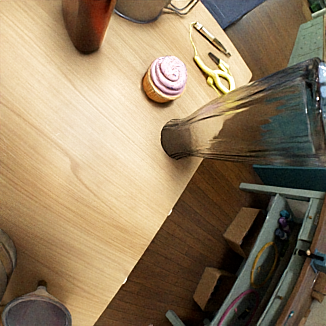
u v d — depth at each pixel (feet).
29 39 0.529
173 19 0.867
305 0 11.572
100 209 0.702
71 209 0.643
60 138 0.619
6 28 0.473
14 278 0.516
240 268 5.244
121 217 0.748
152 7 0.677
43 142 0.588
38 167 0.580
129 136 0.762
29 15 0.513
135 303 3.447
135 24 0.755
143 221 0.802
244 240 5.114
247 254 4.693
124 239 0.755
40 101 0.575
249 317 3.775
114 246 0.732
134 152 0.775
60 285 0.608
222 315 3.137
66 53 0.610
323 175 3.723
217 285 4.730
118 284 0.738
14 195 0.536
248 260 3.513
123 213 0.753
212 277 4.123
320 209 3.011
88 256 0.673
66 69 0.616
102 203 0.706
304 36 7.691
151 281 3.650
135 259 0.783
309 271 2.520
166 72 0.650
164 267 3.820
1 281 0.352
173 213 3.916
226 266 4.963
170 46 0.861
